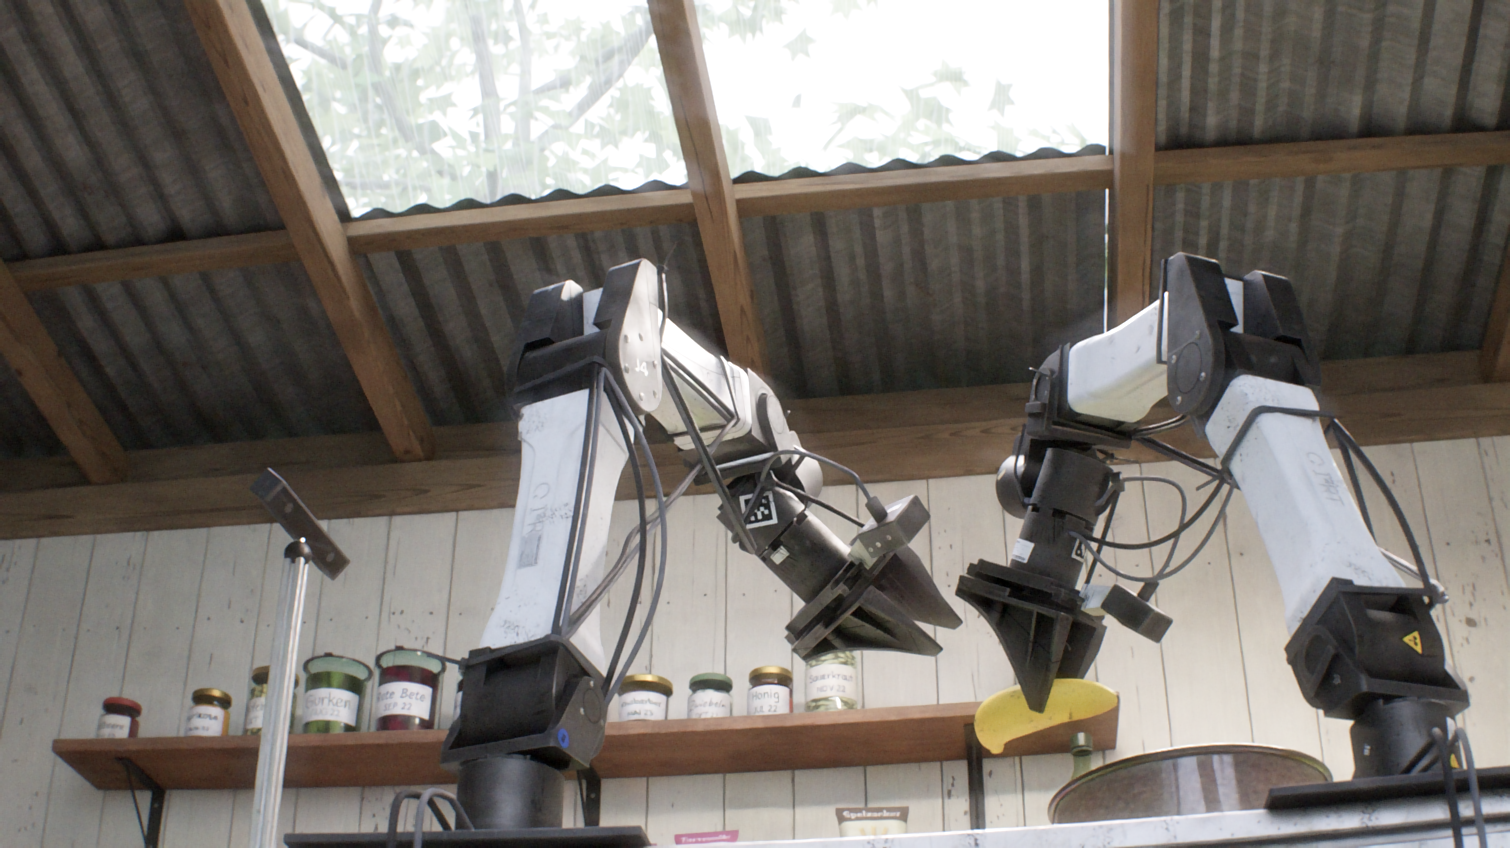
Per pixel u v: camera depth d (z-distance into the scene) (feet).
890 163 9.185
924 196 9.168
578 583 3.710
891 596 4.926
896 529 4.616
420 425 10.500
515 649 3.530
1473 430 9.702
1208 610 9.420
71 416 10.241
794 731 8.811
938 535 9.869
